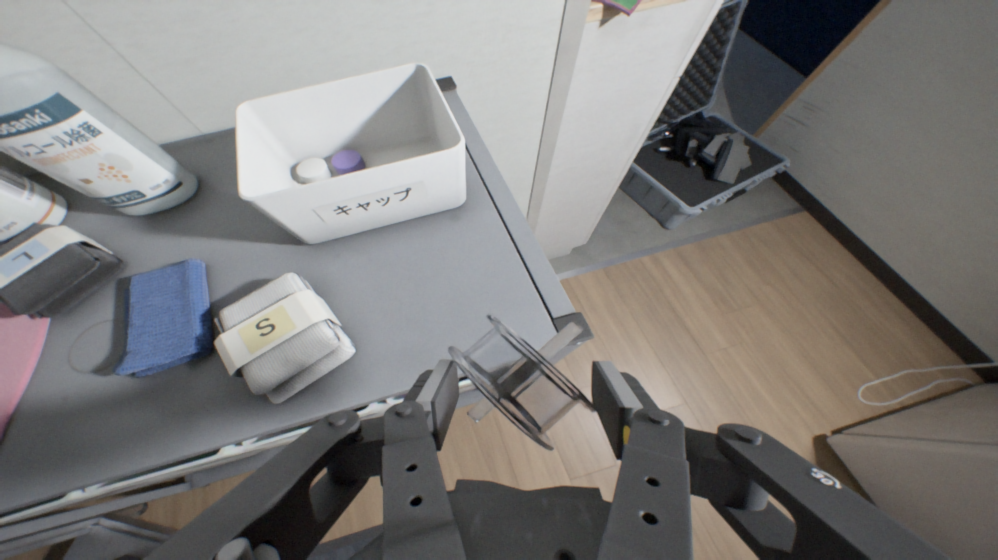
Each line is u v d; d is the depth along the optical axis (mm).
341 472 92
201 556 56
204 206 331
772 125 1335
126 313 271
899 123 1001
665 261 1259
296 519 73
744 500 77
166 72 319
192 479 959
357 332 262
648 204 1332
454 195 288
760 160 1257
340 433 89
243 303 249
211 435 234
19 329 278
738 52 1789
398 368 248
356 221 283
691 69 1198
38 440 240
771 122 1328
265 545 65
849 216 1197
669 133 1314
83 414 246
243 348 228
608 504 64
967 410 833
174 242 313
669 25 513
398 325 263
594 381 128
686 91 1275
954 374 1030
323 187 234
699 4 495
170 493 889
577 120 644
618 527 53
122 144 270
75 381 258
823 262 1220
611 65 550
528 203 717
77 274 272
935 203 987
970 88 860
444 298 271
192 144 373
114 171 278
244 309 246
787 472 68
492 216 305
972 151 891
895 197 1065
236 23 300
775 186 1384
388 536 53
